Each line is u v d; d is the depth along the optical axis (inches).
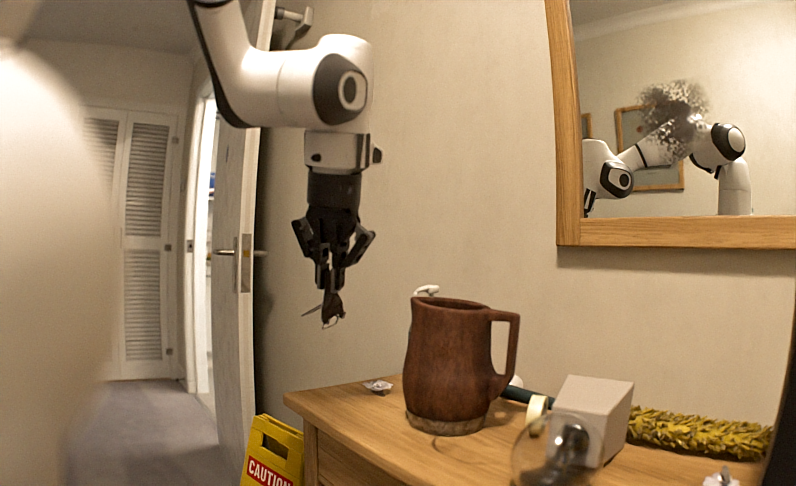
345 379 47.71
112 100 105.18
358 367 45.81
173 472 64.97
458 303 25.66
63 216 2.60
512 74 31.44
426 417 22.05
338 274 25.05
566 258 27.89
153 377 114.16
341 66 18.50
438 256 37.25
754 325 17.83
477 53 34.17
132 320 111.14
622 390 18.14
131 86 108.81
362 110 21.15
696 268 20.90
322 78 17.97
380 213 43.62
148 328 114.28
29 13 4.99
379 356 43.06
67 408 2.72
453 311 21.98
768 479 7.12
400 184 41.39
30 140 2.34
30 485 3.06
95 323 3.01
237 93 19.07
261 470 40.07
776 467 7.03
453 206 36.08
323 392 28.73
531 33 29.91
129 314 110.82
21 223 2.17
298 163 58.00
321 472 26.05
